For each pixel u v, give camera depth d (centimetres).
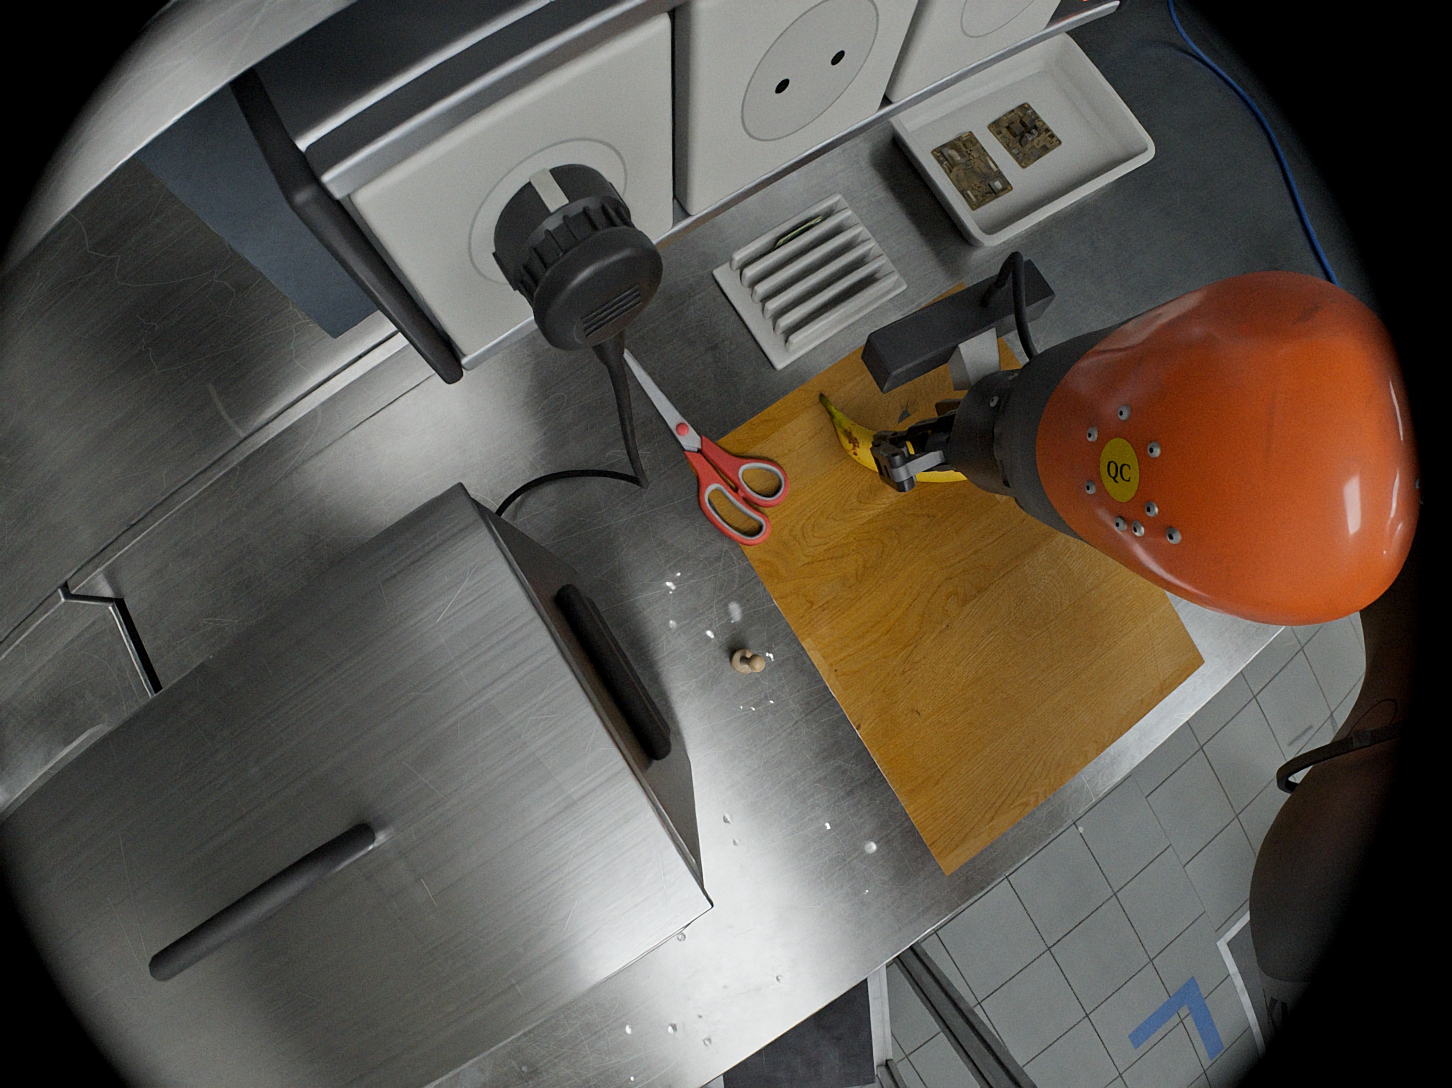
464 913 26.2
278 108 12.5
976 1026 78.8
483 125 13.5
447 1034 25.6
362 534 56.9
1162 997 137.3
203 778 26.6
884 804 54.8
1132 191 61.1
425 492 57.3
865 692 55.6
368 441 57.8
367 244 14.9
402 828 26.5
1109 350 24.9
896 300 59.5
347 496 57.3
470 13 12.7
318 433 55.1
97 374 36.1
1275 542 17.9
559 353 58.7
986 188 60.2
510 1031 25.7
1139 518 22.8
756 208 60.4
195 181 14.9
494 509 57.2
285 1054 25.4
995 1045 74.1
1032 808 54.7
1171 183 61.4
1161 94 62.6
